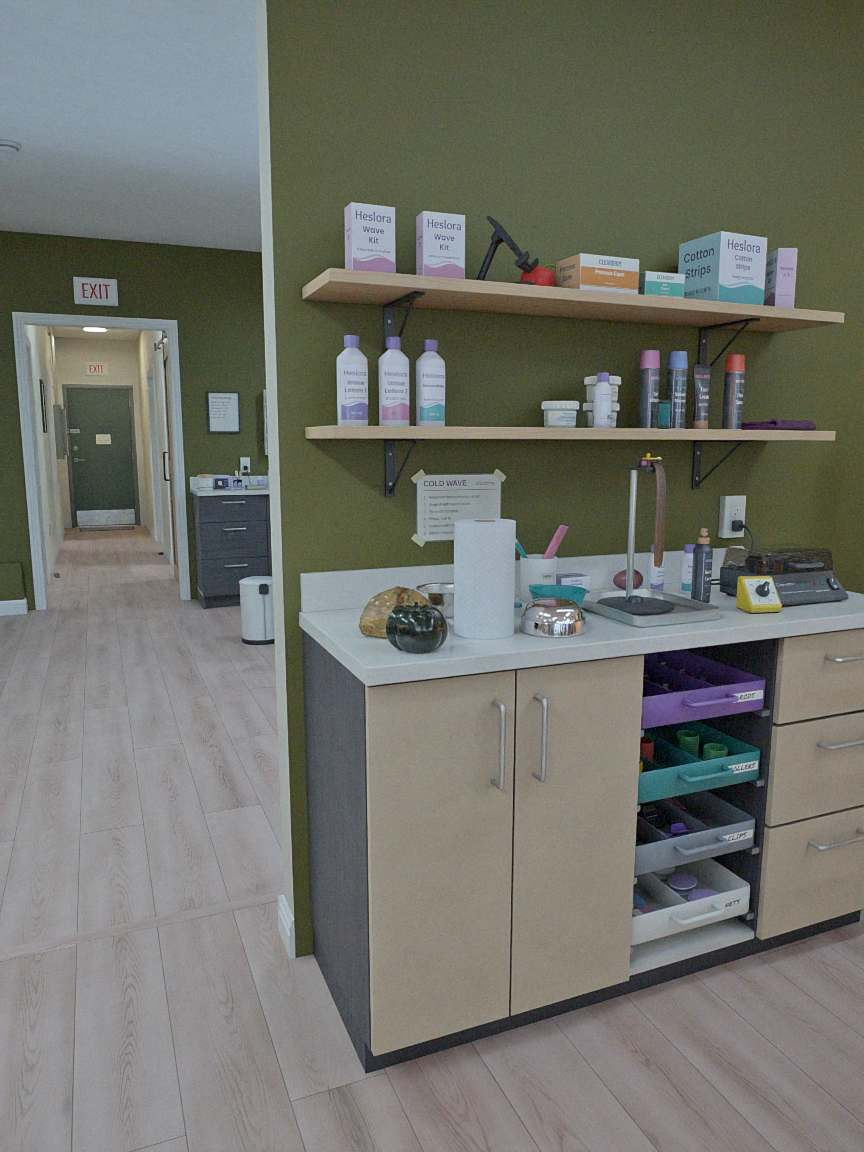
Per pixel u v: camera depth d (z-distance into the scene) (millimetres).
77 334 11454
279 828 2729
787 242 2287
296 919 2025
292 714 1939
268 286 1823
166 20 2890
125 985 1932
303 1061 1697
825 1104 1582
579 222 2029
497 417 2025
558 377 2073
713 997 1895
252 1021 1814
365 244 1690
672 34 2048
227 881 2397
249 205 5196
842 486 2512
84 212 5338
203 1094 1607
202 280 6350
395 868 1536
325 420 1860
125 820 2780
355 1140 1502
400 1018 1592
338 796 1695
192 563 6655
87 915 2219
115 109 3673
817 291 2356
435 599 1810
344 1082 1641
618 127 2030
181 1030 1784
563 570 2148
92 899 2297
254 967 2003
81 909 2247
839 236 2356
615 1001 1883
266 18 1682
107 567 8367
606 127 2017
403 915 1559
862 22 2271
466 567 1628
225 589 6296
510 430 1785
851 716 1955
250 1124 1536
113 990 1914
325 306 1820
